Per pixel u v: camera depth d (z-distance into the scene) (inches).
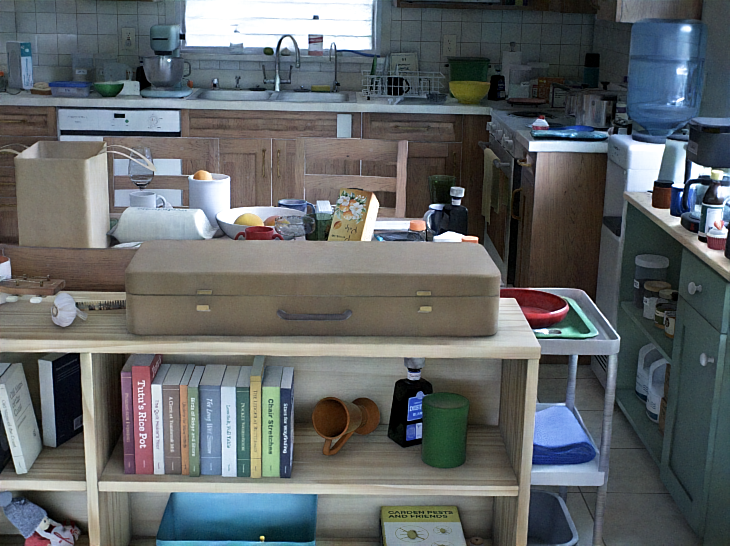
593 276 171.47
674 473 126.81
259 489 77.00
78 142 120.33
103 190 119.72
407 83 218.01
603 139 166.25
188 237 120.16
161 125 210.48
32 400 86.52
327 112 210.51
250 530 88.44
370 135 211.86
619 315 155.68
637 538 120.76
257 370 76.62
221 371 78.83
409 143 212.43
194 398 75.98
